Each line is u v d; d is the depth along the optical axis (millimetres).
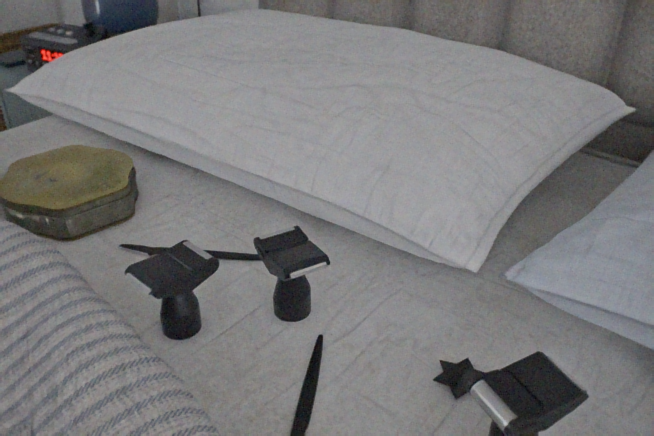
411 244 540
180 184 763
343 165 583
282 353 517
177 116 704
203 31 860
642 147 892
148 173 787
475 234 513
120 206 677
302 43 824
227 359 510
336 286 593
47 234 658
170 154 738
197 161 700
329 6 1139
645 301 433
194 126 688
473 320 552
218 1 1407
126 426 364
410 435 447
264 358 512
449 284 596
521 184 593
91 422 366
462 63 710
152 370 412
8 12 1735
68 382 392
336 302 573
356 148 587
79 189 668
